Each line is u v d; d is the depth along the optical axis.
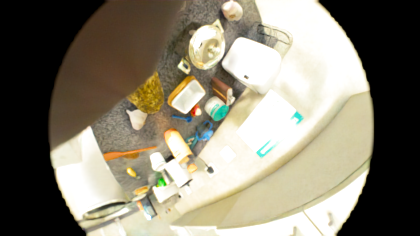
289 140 0.385
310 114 0.313
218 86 0.368
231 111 0.569
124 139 0.296
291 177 0.273
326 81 0.245
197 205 0.959
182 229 0.627
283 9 0.261
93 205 0.336
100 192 0.430
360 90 0.144
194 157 0.818
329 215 0.084
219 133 0.645
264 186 0.392
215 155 0.689
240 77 0.299
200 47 0.153
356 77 0.146
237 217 0.313
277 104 0.400
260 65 0.252
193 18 0.172
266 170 0.468
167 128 0.430
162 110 0.340
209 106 0.472
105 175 0.545
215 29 0.146
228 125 0.594
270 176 0.432
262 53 0.241
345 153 0.119
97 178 0.470
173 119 0.416
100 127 0.200
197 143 0.768
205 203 0.854
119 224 0.789
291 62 0.326
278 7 0.271
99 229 0.552
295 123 0.357
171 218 1.291
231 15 0.179
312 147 0.284
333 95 0.235
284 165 0.397
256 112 0.471
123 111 0.233
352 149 0.103
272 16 0.310
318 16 0.170
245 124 0.518
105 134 0.225
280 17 0.288
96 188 0.421
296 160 0.331
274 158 0.437
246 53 0.272
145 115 0.255
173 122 0.430
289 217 0.146
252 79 0.275
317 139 0.285
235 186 0.607
